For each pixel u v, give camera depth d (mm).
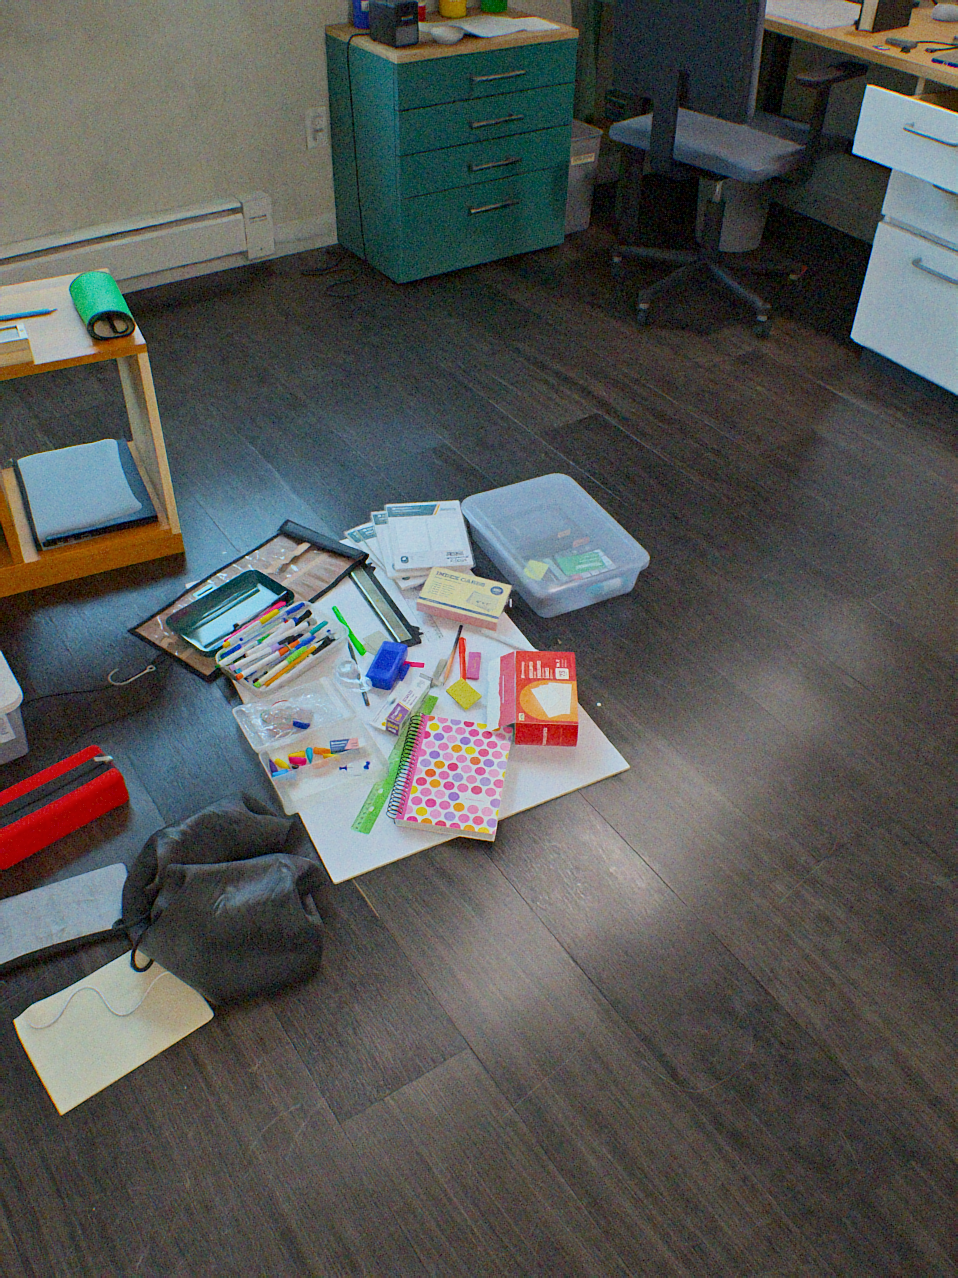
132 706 1846
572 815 1687
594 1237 1224
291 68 2974
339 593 2072
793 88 3481
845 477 2414
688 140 2694
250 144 3034
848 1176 1278
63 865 1598
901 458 2480
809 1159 1293
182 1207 1240
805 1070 1379
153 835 1493
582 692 1890
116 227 2906
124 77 2746
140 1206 1239
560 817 1684
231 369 2736
